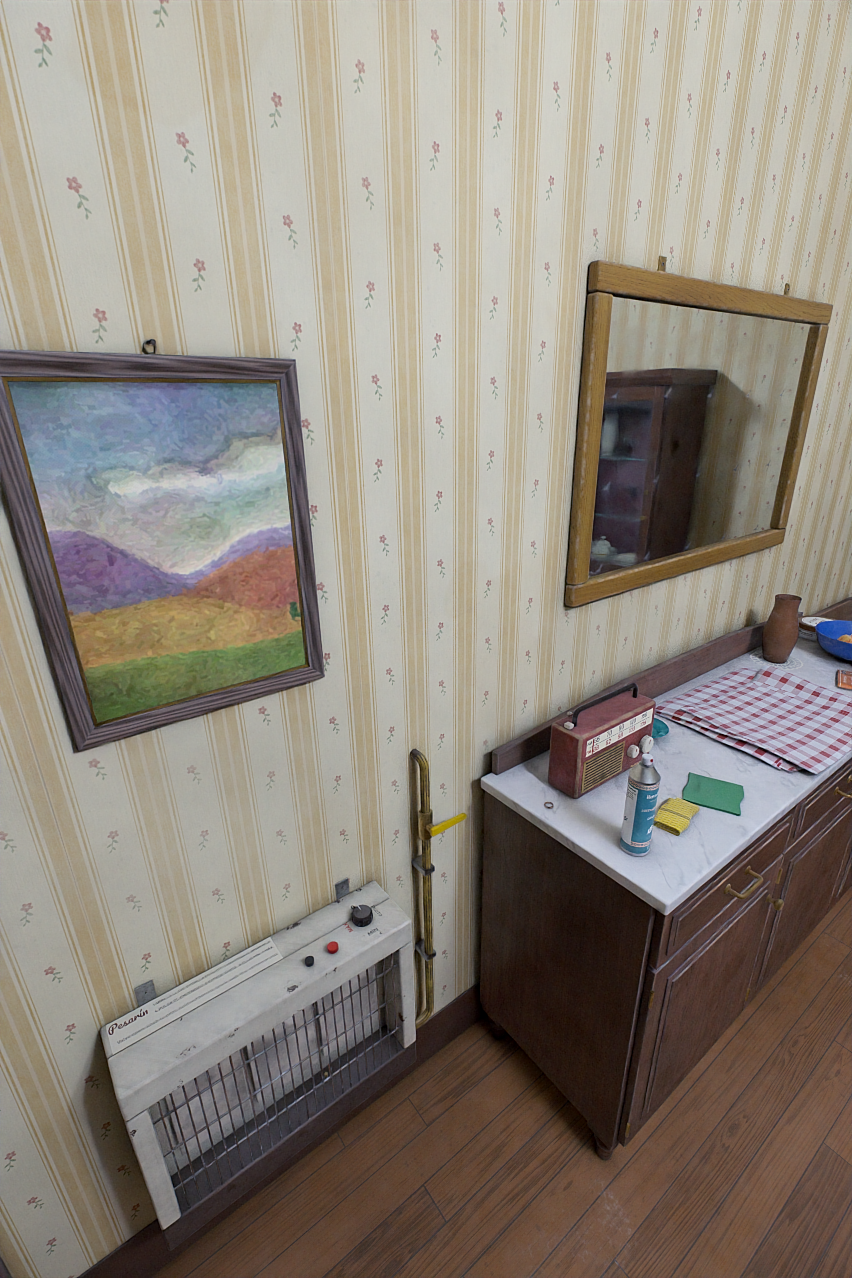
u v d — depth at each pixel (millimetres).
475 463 1155
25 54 627
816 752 1455
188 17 698
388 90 856
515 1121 1530
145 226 732
